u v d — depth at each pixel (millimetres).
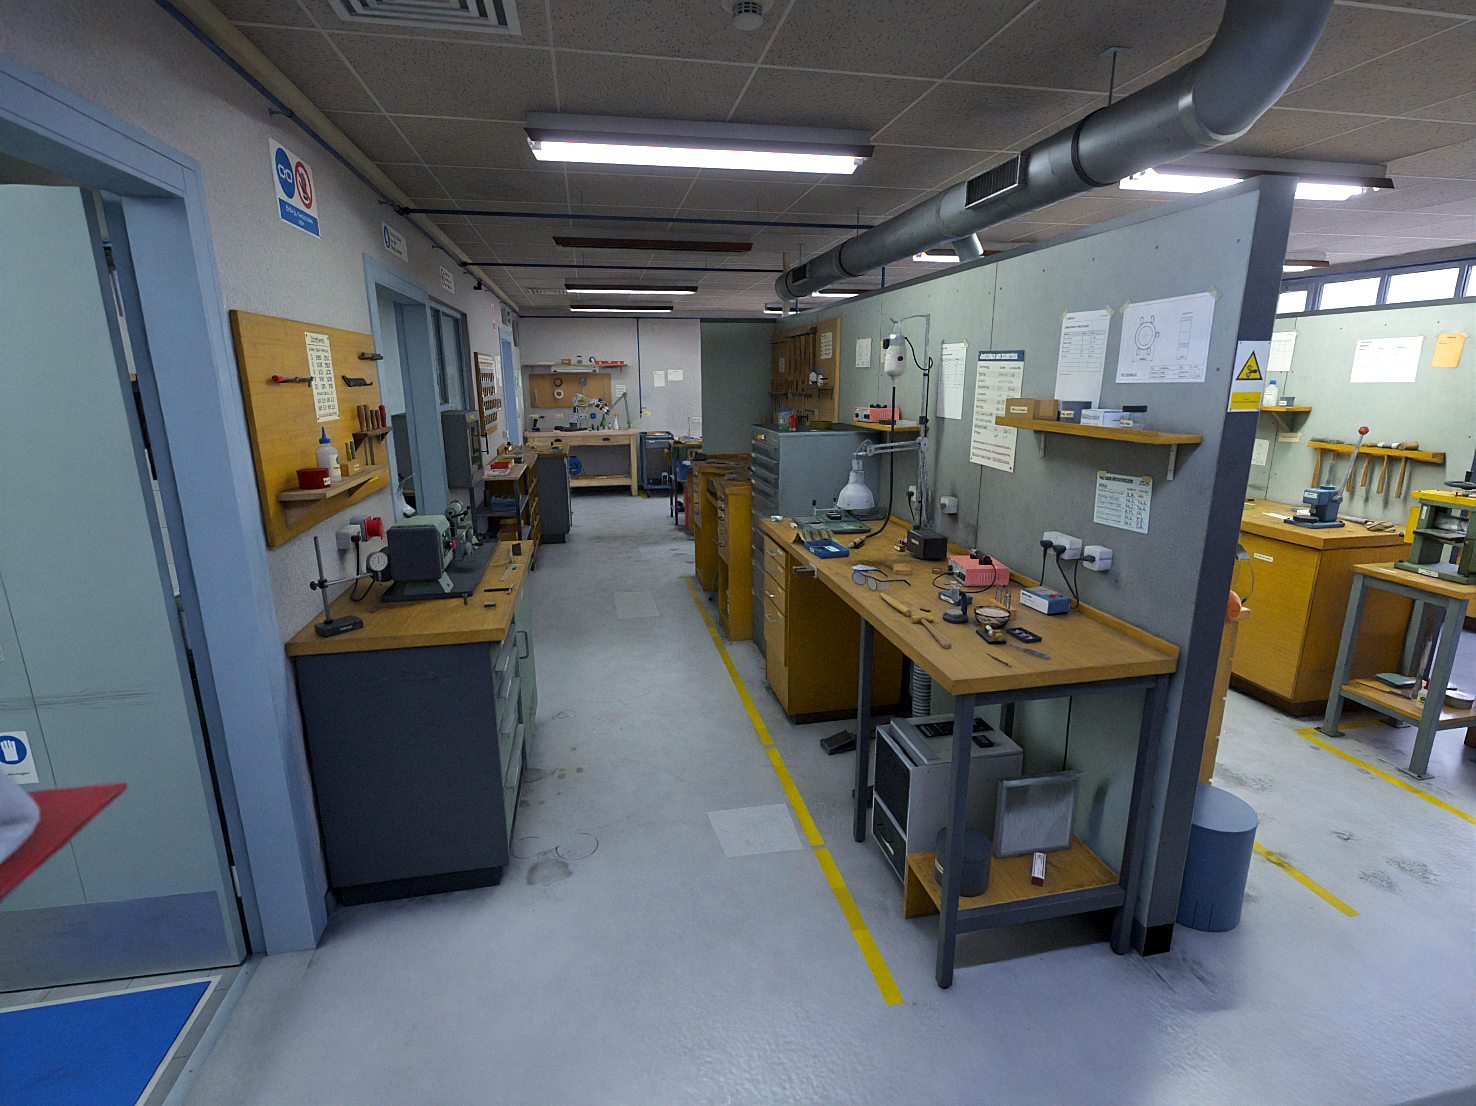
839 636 3296
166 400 1675
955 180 3342
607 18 1805
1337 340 3684
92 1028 1813
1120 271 1956
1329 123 2604
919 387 3179
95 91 1331
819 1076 1682
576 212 3950
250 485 1825
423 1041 1777
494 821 2253
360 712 2087
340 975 1974
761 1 1636
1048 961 2006
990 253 4891
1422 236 4819
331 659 2036
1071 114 2498
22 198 1516
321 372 2326
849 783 2884
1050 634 1968
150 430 1695
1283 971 1968
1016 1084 1660
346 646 2026
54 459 1640
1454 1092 736
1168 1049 1743
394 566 2309
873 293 3625
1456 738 3206
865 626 2321
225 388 1726
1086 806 2214
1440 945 2053
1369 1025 1804
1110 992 1904
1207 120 1649
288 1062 1724
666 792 2830
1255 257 1581
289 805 1956
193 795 1871
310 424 2213
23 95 1141
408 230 3709
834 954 2035
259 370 1888
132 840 1874
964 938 2089
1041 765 2433
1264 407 3921
